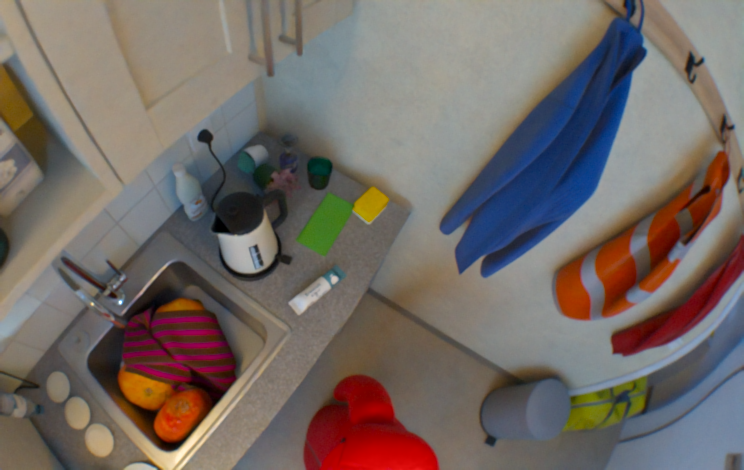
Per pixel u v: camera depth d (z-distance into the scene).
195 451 0.627
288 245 0.927
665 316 0.460
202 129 0.902
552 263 0.768
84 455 0.595
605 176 0.501
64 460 0.577
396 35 0.637
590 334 0.806
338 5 0.553
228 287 0.859
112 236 0.809
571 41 0.392
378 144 0.928
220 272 0.886
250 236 0.722
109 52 0.263
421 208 1.004
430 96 0.699
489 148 0.687
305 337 0.785
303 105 1.007
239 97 0.976
